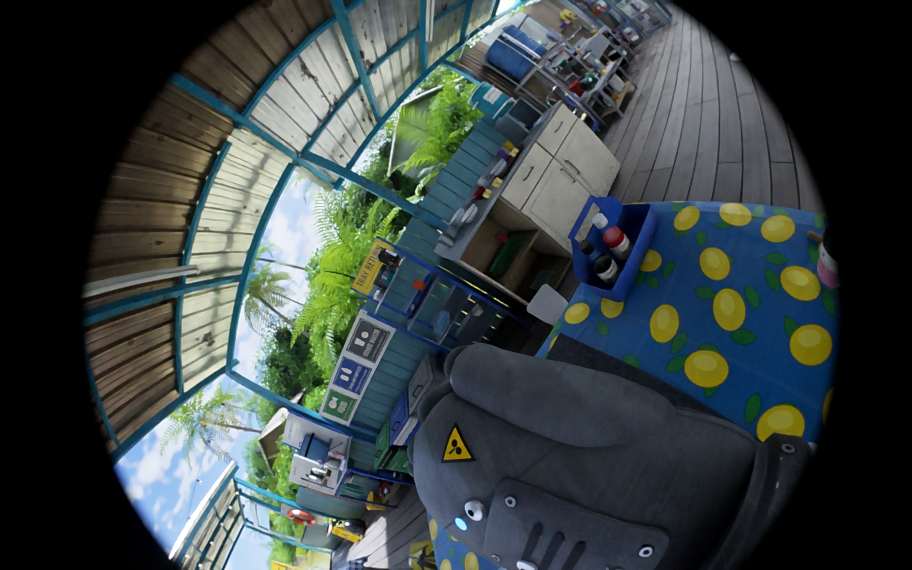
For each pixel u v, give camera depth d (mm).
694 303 274
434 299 2050
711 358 218
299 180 14814
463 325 2126
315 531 2863
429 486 59
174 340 939
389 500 2443
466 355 67
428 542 1149
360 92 1577
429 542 1148
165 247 644
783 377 97
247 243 1538
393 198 1664
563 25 1736
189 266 841
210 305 1345
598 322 467
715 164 678
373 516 2586
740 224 201
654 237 396
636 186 1323
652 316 349
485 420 56
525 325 1806
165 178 427
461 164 1730
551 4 1561
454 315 1687
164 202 502
